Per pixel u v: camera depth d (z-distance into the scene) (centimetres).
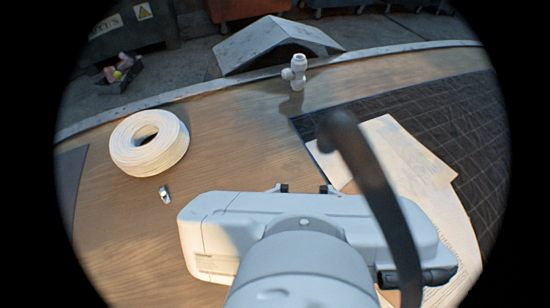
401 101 56.0
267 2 183.7
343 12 241.1
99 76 162.5
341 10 245.7
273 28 63.7
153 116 44.7
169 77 154.2
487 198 37.9
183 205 38.0
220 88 58.0
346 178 40.9
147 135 46.2
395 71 65.6
